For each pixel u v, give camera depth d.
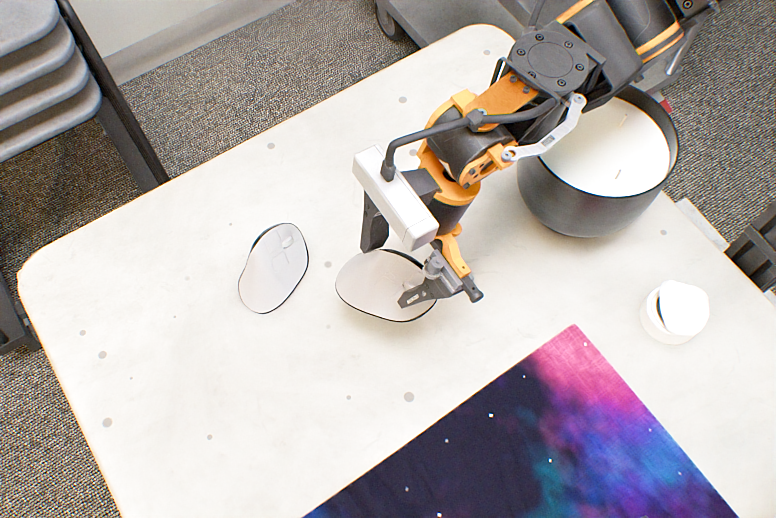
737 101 1.874
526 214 0.898
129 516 0.754
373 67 1.959
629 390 0.796
